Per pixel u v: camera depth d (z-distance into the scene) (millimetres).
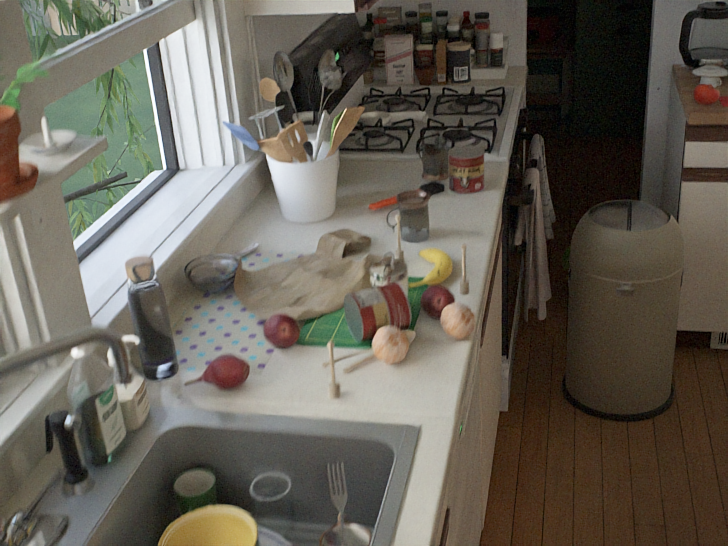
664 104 3486
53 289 1510
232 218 2303
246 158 2390
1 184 1193
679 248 2795
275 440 1526
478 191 2400
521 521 2604
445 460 1425
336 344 1752
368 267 1954
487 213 2273
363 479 1525
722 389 3112
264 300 1927
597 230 2803
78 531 1327
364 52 3249
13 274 1431
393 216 2294
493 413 2635
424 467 1413
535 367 3308
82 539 1312
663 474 2744
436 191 2401
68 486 1396
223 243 2214
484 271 1995
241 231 2272
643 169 3615
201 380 1646
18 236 1424
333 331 1797
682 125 3036
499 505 2670
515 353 3401
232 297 1958
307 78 2655
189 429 1552
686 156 2970
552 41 5382
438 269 1947
